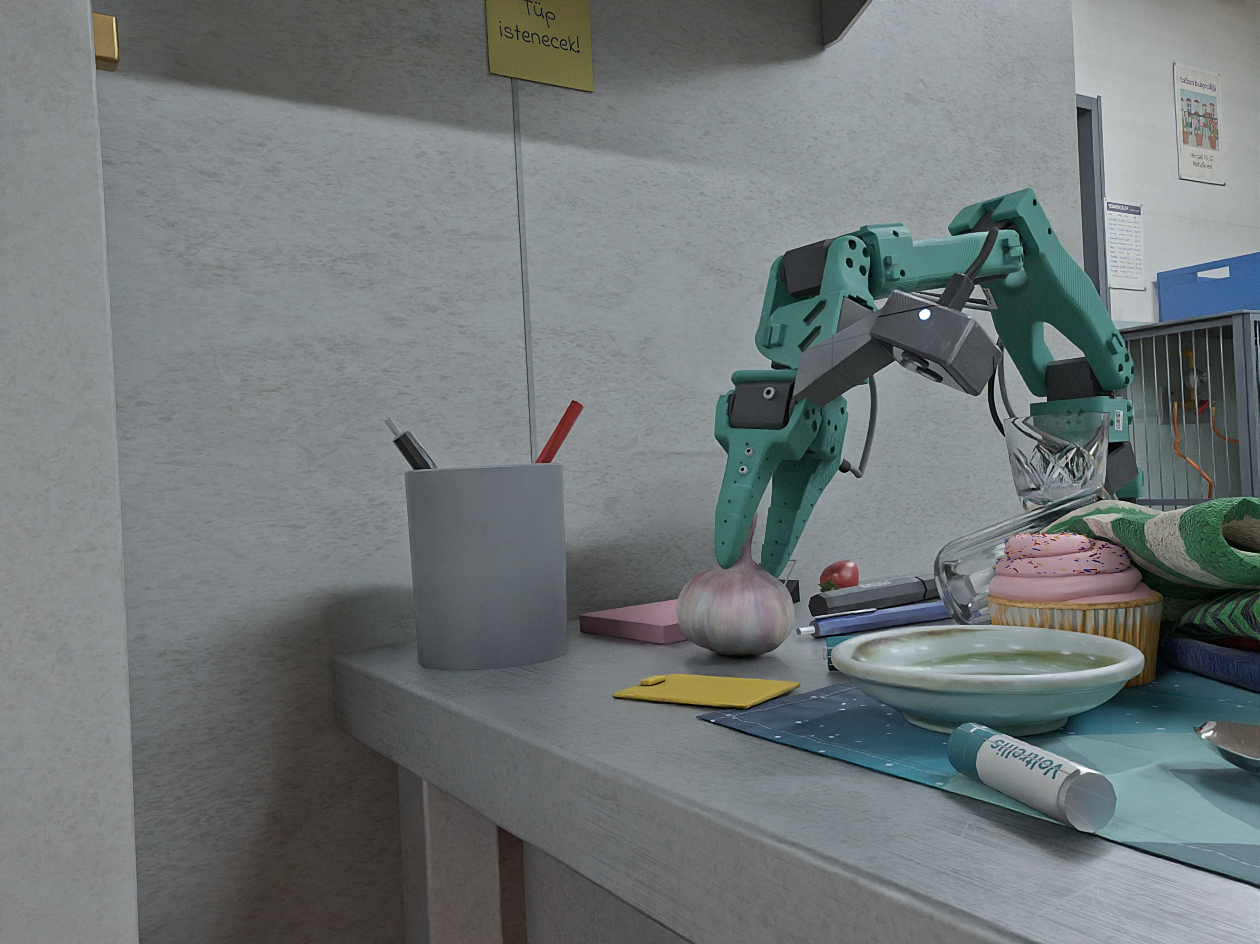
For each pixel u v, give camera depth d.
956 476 0.858
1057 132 0.946
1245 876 0.208
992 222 0.604
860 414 0.800
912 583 0.625
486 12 0.636
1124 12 3.823
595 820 0.315
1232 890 0.204
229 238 0.551
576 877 0.484
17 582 0.387
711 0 0.734
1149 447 3.828
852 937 0.222
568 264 0.663
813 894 0.232
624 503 0.680
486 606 0.480
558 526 0.506
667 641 0.525
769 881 0.245
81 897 0.395
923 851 0.230
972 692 0.295
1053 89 0.944
